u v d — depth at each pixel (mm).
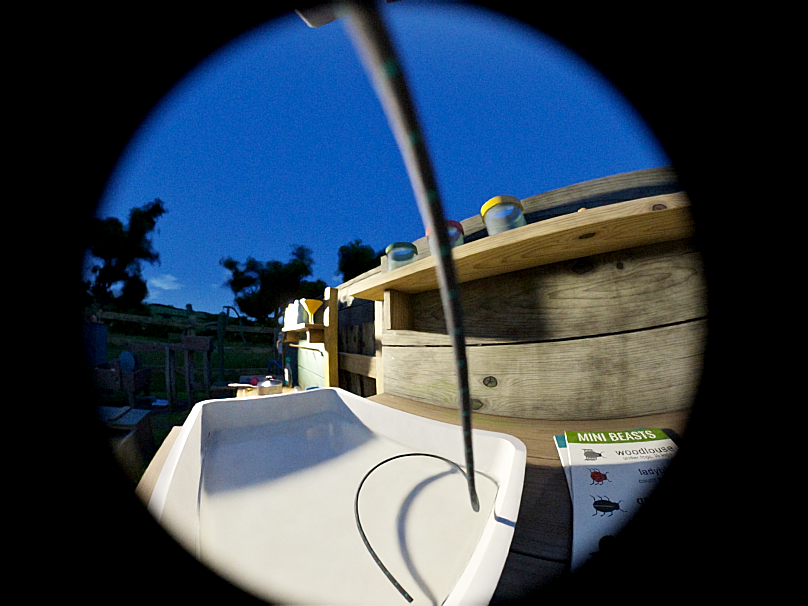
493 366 277
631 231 86
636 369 101
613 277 141
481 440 133
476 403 287
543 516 52
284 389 914
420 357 393
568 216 124
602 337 151
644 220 61
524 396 228
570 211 186
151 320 1002
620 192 109
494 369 274
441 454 154
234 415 178
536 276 237
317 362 783
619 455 55
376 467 140
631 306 118
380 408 231
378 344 567
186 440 69
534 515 57
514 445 106
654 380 73
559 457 107
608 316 147
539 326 229
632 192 91
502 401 254
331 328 669
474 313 315
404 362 425
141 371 637
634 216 66
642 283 103
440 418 284
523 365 239
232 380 2169
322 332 718
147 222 4084
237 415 181
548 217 217
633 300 115
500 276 284
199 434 100
